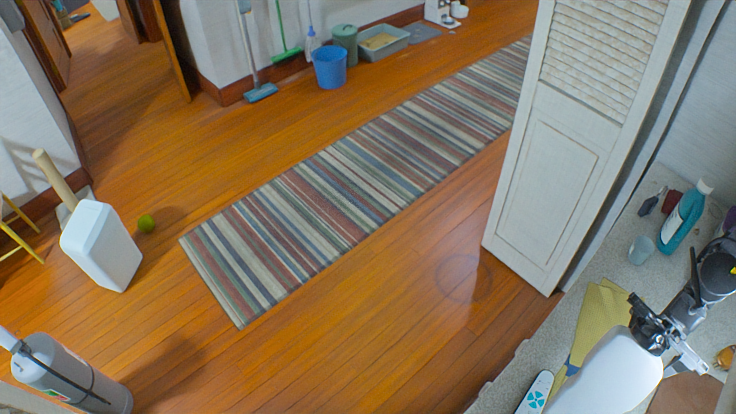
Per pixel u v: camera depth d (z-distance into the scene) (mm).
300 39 3232
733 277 403
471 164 2546
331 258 2098
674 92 1022
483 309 1872
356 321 1859
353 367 1707
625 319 851
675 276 918
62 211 2346
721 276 413
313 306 1917
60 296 1929
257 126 2890
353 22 3515
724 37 854
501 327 1802
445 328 1817
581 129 1284
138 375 1652
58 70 3437
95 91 3487
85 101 3374
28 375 1041
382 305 1912
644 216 1066
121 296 1947
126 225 2289
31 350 1088
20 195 2168
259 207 2351
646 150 1204
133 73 3648
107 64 3886
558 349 824
